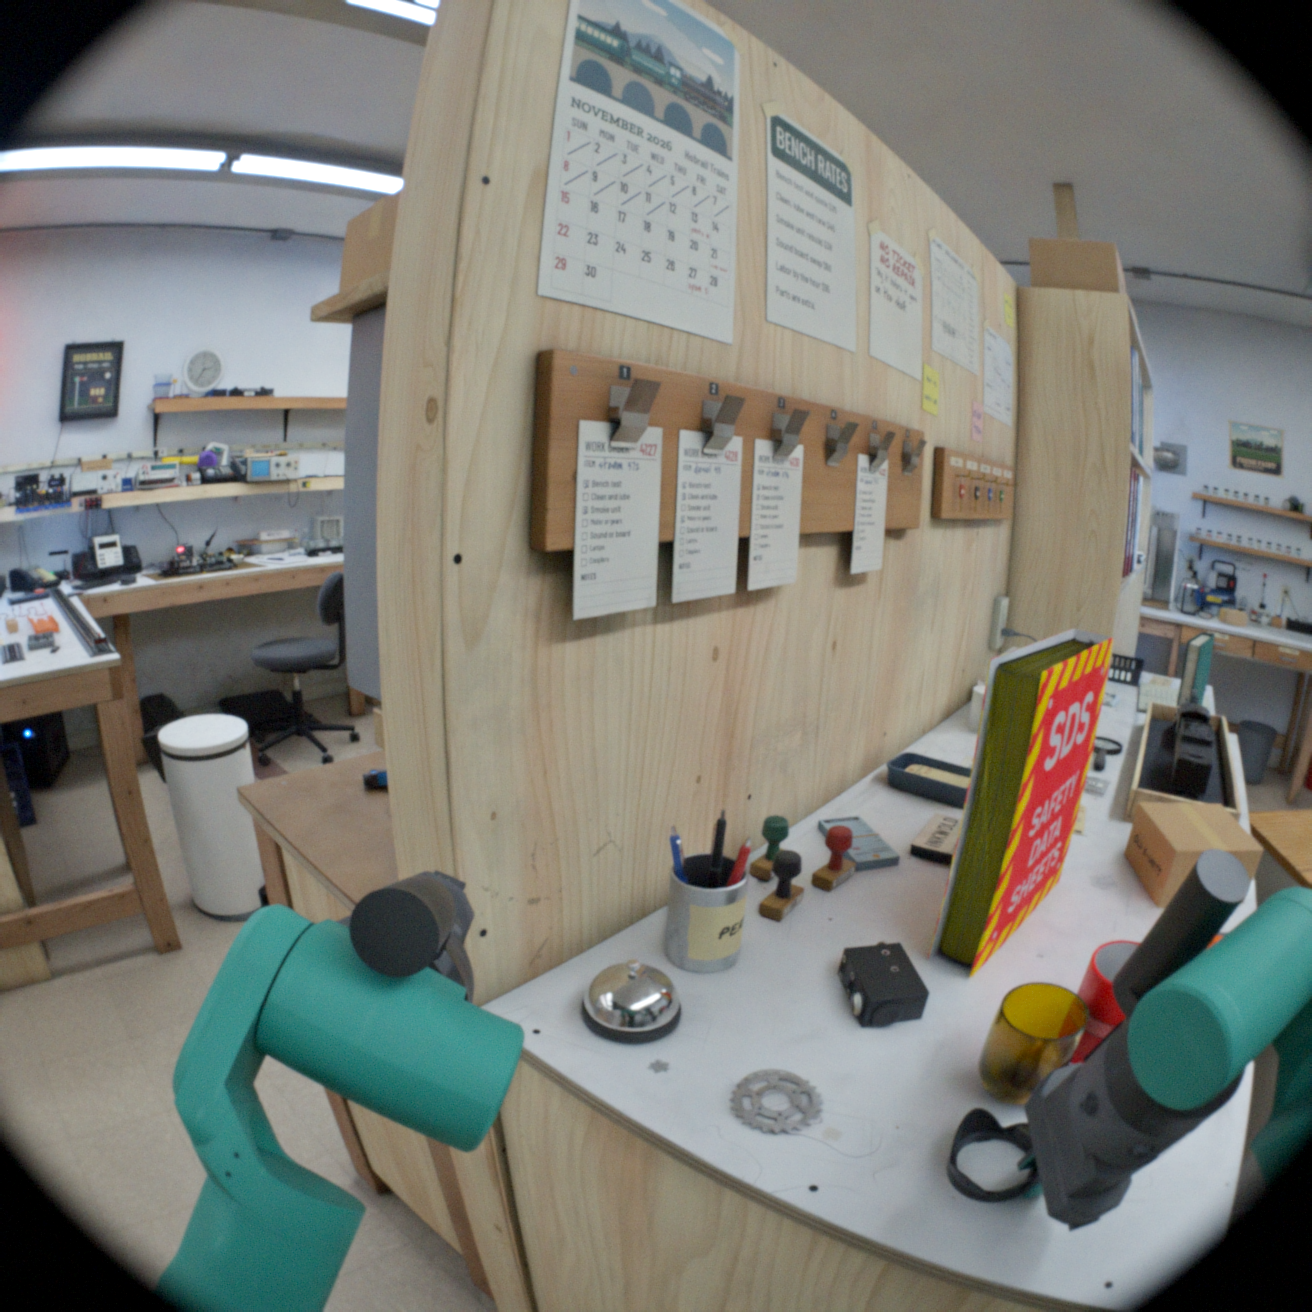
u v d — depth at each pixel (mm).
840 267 845
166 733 1921
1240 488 3365
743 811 876
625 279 580
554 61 465
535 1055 541
